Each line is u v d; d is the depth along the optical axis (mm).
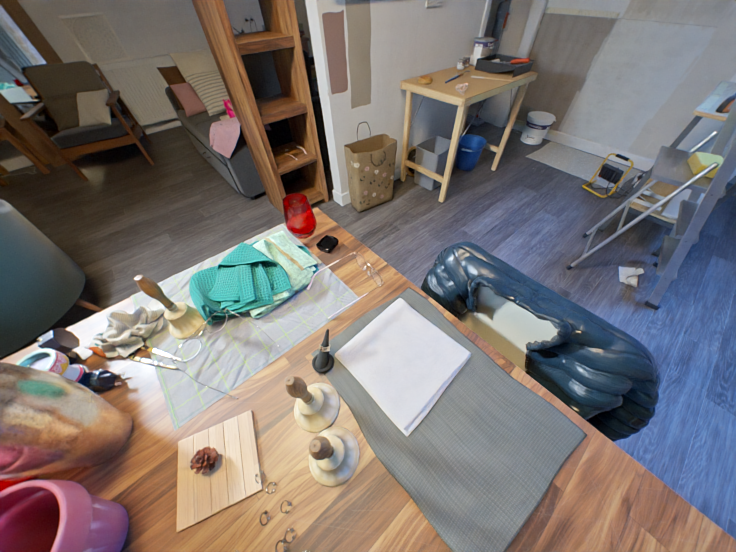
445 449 406
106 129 2280
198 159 2703
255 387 473
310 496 373
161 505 368
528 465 391
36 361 411
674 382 1194
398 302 575
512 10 2515
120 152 2849
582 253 1744
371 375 477
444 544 340
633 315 1429
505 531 344
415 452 405
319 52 1387
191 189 2326
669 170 1155
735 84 1552
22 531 306
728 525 880
